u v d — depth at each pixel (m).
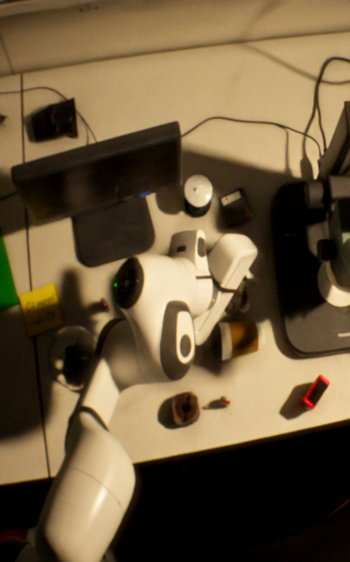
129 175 1.259
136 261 1.122
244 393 1.440
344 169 1.359
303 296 1.488
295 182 1.552
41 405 1.351
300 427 1.445
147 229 1.474
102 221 1.458
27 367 1.355
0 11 0.787
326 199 1.383
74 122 1.496
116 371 1.153
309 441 1.722
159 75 1.585
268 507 1.659
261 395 1.446
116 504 0.946
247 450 1.684
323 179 1.453
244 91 1.619
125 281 1.114
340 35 1.712
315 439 1.727
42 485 1.963
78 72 1.545
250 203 1.551
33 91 1.510
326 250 1.288
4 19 1.220
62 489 0.914
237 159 1.572
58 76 1.533
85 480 0.926
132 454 1.358
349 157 1.313
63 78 1.534
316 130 1.631
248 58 1.644
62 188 1.203
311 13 1.622
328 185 1.358
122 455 0.985
